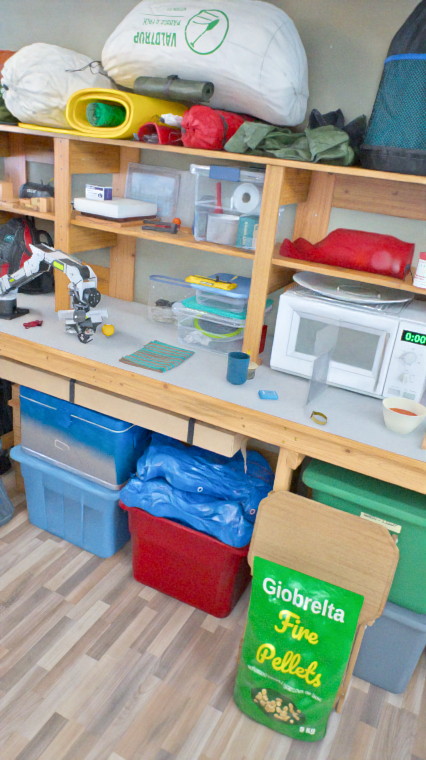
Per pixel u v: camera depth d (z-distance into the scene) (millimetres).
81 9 2508
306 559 1909
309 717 1801
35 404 2426
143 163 2601
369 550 1811
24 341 2212
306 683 1781
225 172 2031
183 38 1937
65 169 2307
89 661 2061
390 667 2022
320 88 2168
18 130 2334
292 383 2086
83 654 2086
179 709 1925
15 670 1996
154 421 2132
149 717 1888
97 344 2246
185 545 2222
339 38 2088
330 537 1861
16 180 2934
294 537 1916
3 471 3064
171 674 2047
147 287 2798
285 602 1807
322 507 1862
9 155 2900
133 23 2075
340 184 2222
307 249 2058
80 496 2456
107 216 2363
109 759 1749
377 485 1911
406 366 1921
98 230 2619
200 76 2041
